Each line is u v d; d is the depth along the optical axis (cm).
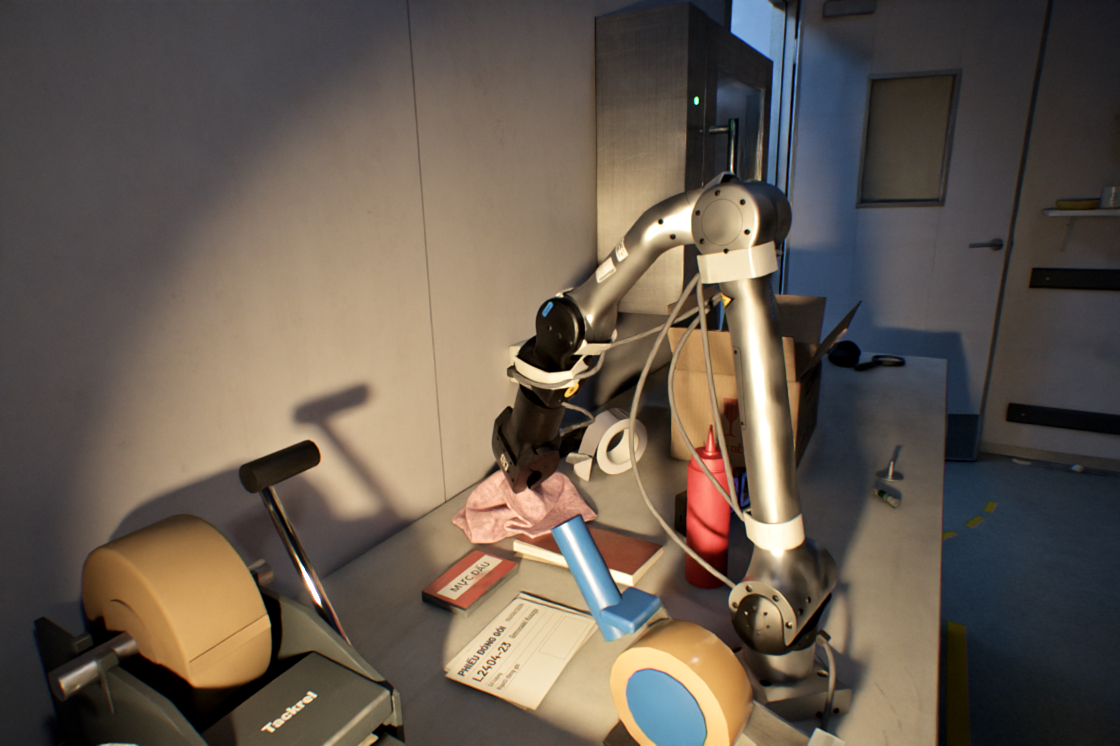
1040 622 194.0
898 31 266.7
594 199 139.4
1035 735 154.7
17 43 52.2
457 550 90.8
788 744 52.0
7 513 55.2
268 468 57.7
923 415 138.3
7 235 53.0
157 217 62.8
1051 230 284.4
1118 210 253.7
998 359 306.2
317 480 83.5
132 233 61.0
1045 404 300.9
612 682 56.1
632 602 56.6
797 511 59.2
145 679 53.3
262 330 74.2
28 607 57.3
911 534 91.1
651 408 148.3
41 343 55.8
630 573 80.1
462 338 106.0
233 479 73.1
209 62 65.4
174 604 49.1
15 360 54.4
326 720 48.4
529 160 116.6
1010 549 233.0
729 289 56.1
